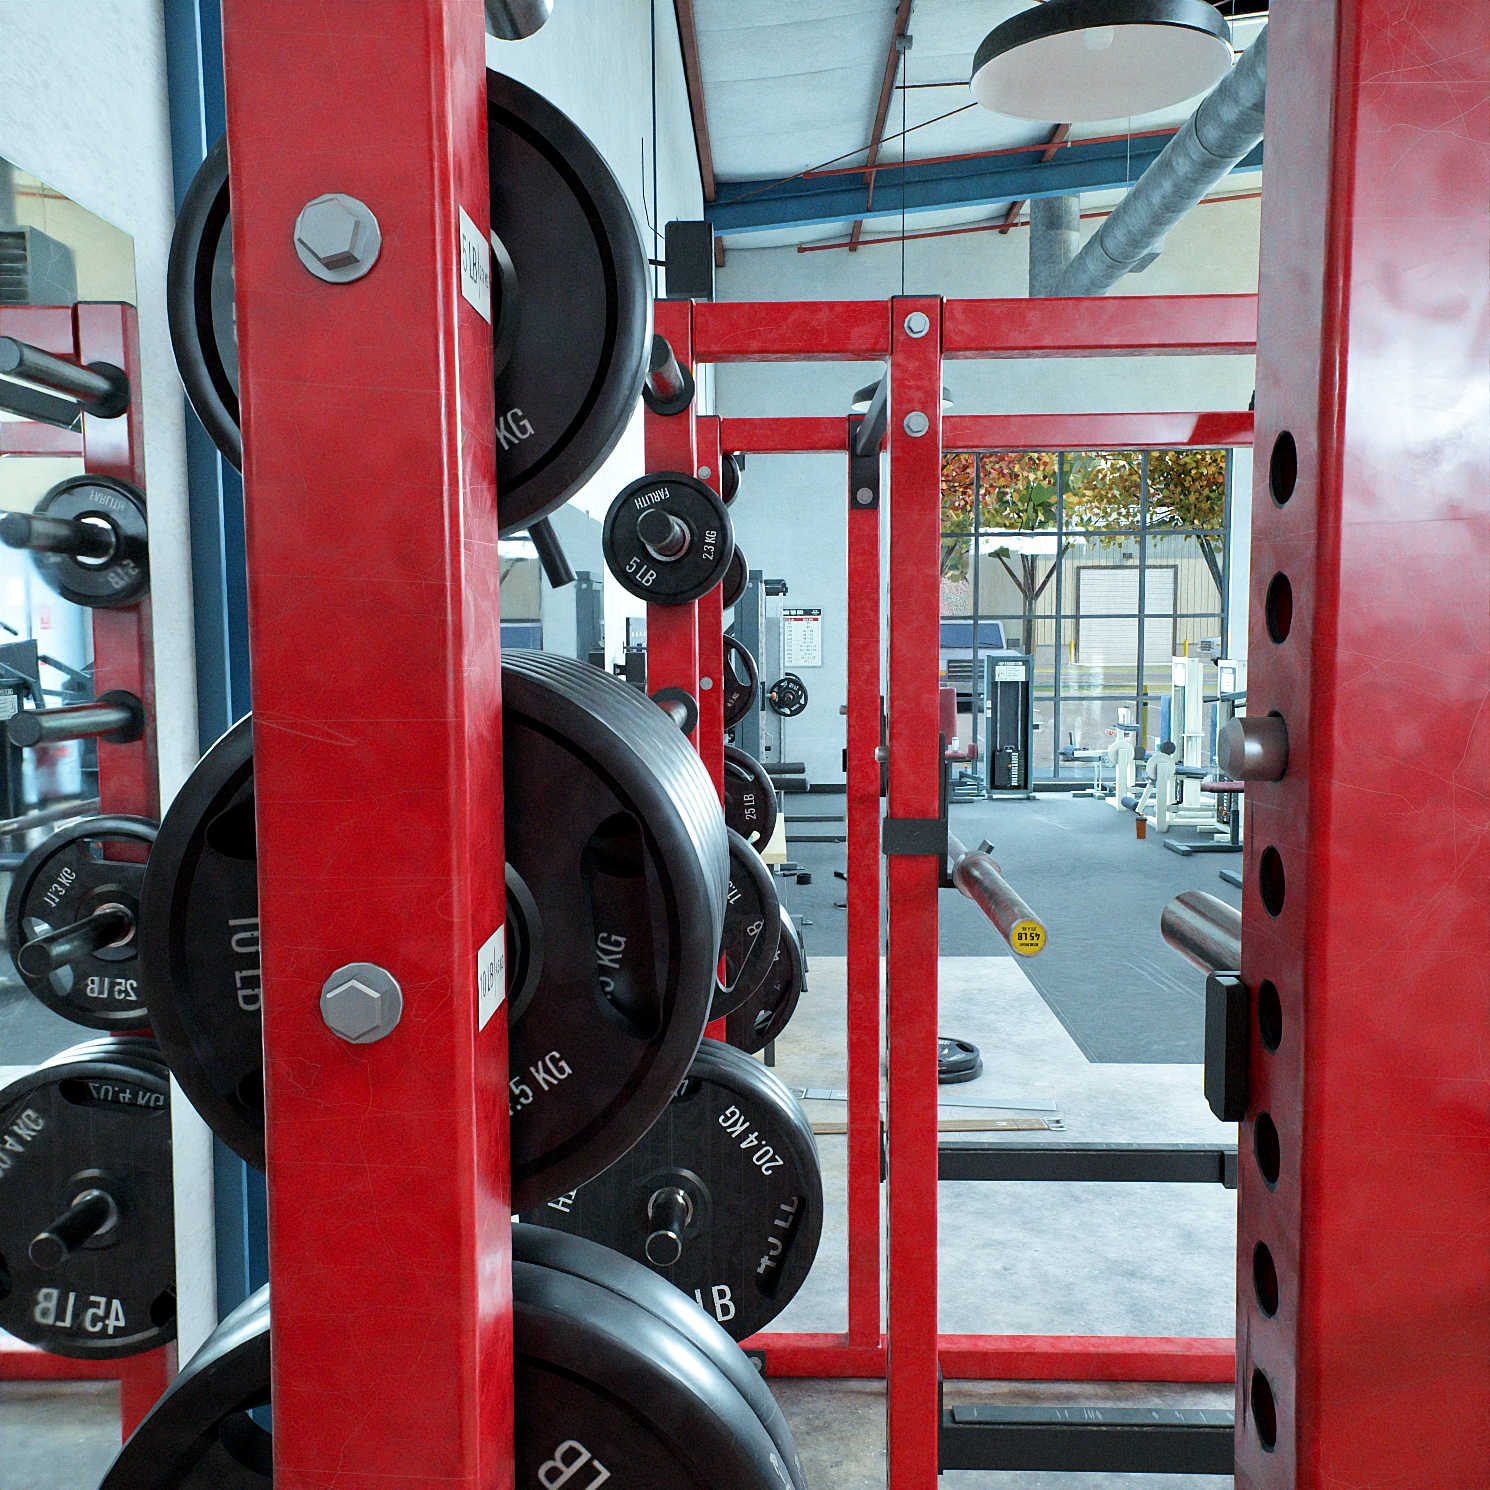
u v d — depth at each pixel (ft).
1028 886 32.411
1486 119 1.547
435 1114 1.665
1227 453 49.781
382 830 1.638
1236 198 45.756
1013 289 49.190
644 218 21.894
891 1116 7.244
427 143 1.573
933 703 7.062
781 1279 6.873
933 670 7.048
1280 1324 1.736
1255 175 46.861
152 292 4.436
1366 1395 1.668
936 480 6.970
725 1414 2.008
